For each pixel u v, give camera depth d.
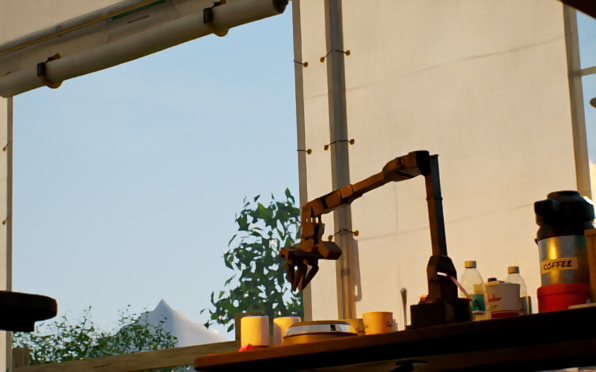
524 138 4.040
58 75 5.250
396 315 4.232
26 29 5.592
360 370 3.796
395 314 4.235
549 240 3.579
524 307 3.646
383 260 4.292
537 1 4.084
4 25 5.682
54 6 5.506
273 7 4.617
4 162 5.500
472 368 3.850
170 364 6.905
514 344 3.082
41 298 2.475
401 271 4.244
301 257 3.627
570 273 3.538
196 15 4.821
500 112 4.105
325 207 3.608
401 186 4.291
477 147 4.139
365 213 4.361
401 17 4.380
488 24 4.176
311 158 4.526
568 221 3.571
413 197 4.258
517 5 4.122
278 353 3.418
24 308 2.443
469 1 4.232
